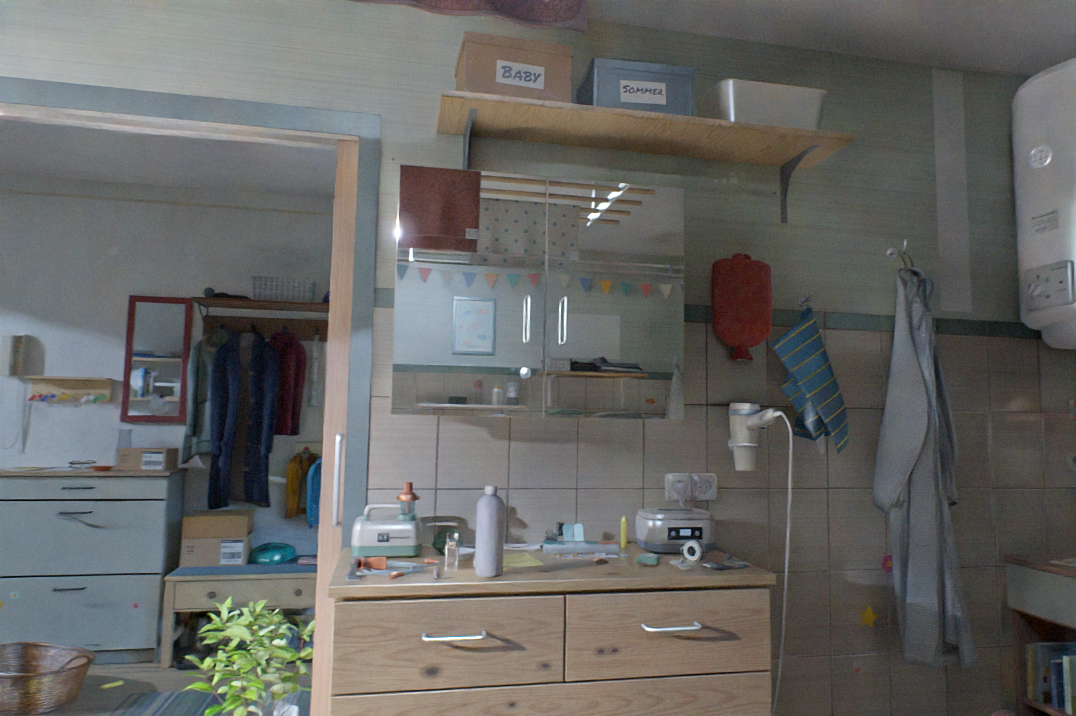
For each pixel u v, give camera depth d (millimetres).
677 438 2107
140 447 3739
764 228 2226
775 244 2229
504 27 2112
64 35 1863
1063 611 2084
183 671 3294
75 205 3779
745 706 1618
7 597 3283
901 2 2077
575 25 1129
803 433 2167
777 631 2116
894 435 2133
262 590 3448
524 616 1535
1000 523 2303
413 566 1663
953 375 2318
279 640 2076
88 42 1874
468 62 1839
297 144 2064
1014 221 2420
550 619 1546
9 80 1824
